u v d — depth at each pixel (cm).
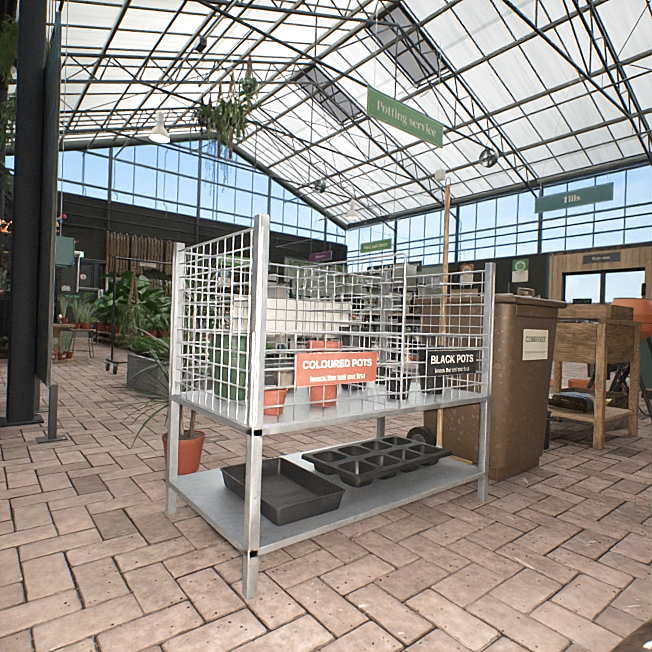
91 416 296.3
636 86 939.4
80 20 724.9
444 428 215.2
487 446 172.6
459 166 1359.1
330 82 1172.5
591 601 110.6
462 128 1210.6
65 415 296.3
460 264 1524.2
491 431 195.4
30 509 152.1
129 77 980.1
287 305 183.6
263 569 120.2
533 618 103.6
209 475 157.5
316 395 138.4
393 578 117.9
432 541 139.7
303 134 1455.7
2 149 729.1
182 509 156.1
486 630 98.7
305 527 119.9
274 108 1374.5
